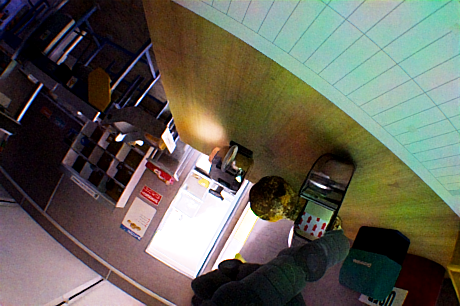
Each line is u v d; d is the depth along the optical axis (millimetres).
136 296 3369
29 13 1415
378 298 249
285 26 98
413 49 77
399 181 171
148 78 2734
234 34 117
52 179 3286
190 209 6717
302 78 126
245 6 96
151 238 3639
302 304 98
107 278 3288
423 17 63
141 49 1681
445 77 79
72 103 1467
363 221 307
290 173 278
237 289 82
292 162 245
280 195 280
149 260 3559
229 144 273
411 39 74
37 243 2551
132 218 3611
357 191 229
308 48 105
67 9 1886
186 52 154
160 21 131
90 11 1610
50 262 2439
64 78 1429
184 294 3596
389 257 261
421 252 307
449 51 68
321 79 120
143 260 3531
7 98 2783
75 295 2165
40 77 1402
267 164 290
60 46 1612
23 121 3222
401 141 130
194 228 6725
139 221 3634
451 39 64
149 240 3623
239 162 260
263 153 263
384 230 287
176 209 6162
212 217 6916
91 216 3410
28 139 3221
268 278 89
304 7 85
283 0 86
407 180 164
